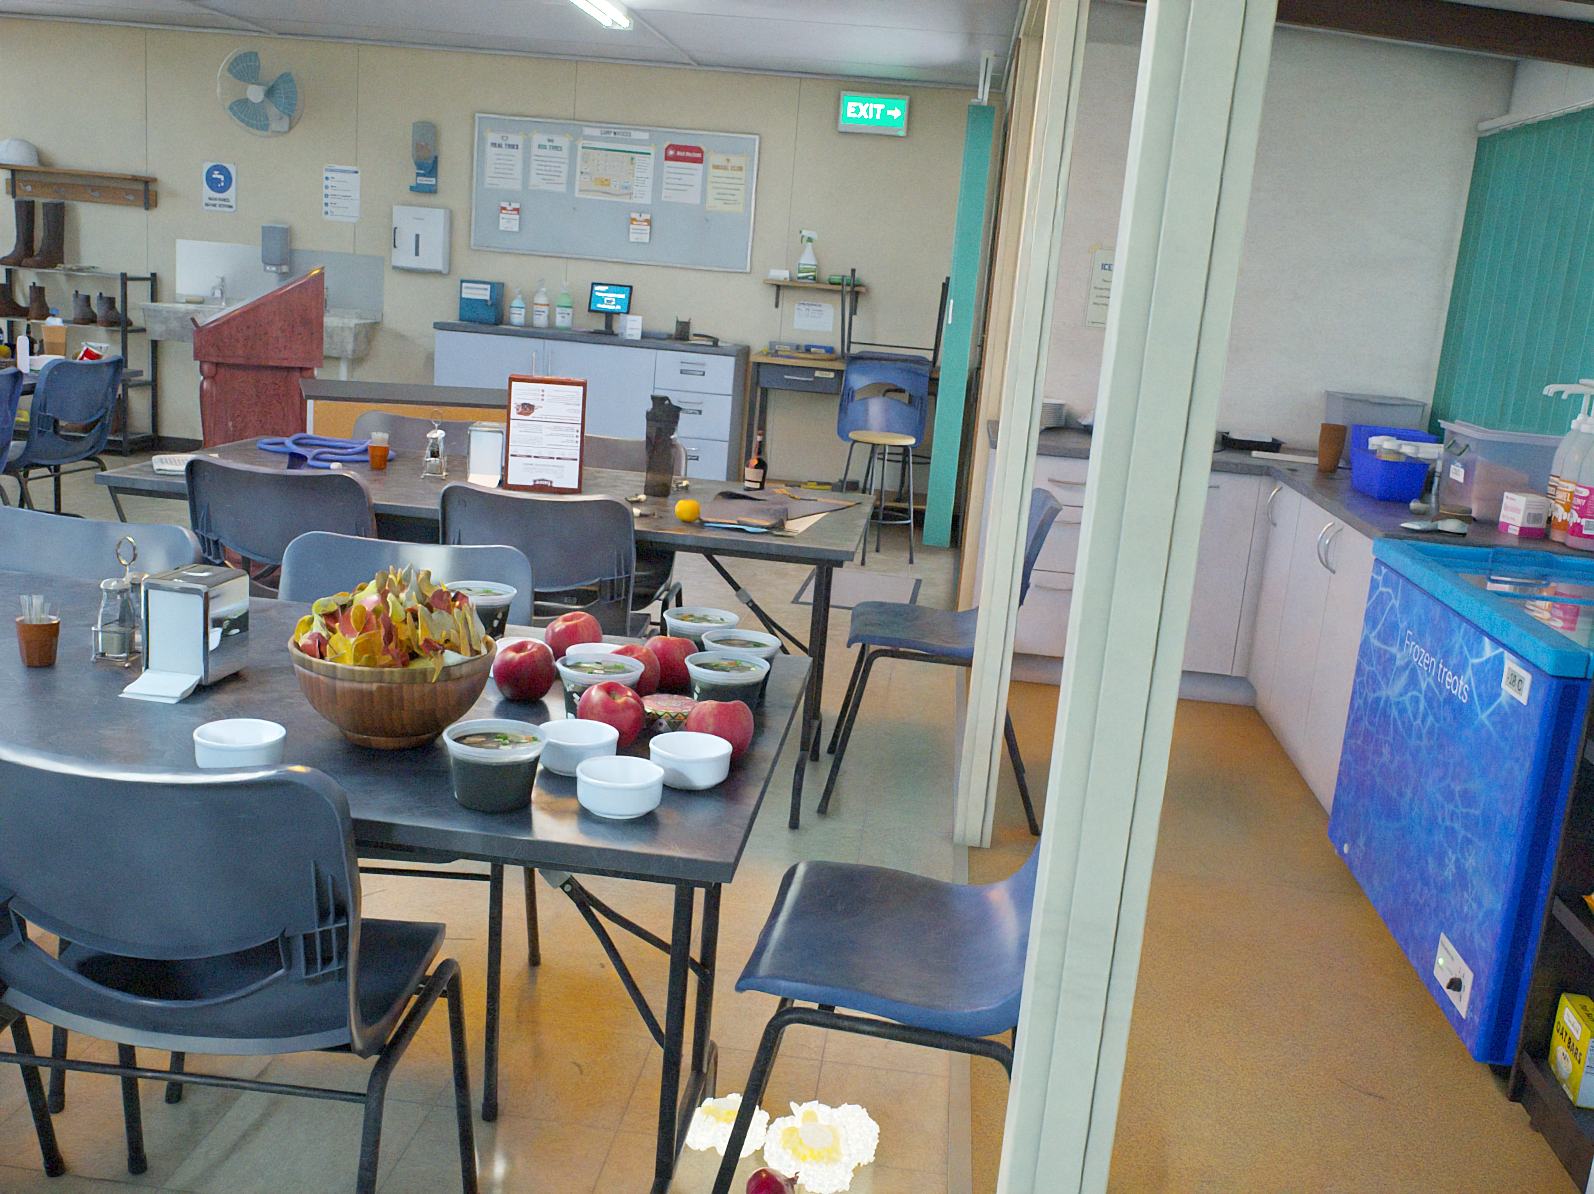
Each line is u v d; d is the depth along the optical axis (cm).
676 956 197.3
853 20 619.8
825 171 813.6
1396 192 552.3
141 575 214.5
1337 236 557.6
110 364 555.9
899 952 212.8
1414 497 435.2
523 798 171.8
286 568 269.2
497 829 165.5
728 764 184.6
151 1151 227.5
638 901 329.2
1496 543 372.5
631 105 817.0
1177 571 125.7
